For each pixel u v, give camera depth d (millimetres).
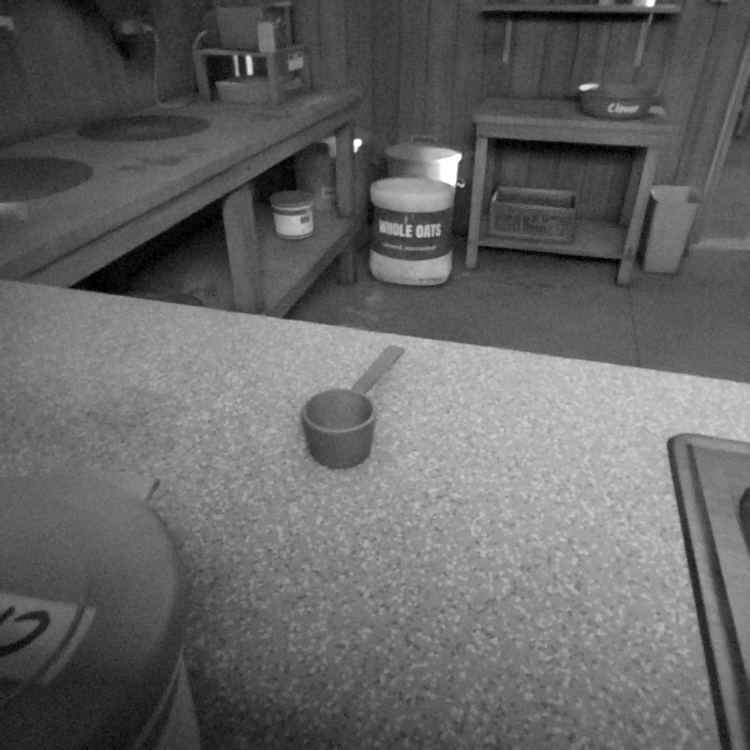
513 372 540
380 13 2956
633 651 315
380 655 313
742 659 309
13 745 158
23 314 633
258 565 361
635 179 2976
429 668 307
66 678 175
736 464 434
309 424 416
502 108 2717
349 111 2378
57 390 515
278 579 353
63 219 1096
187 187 1368
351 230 2615
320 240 2447
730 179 4385
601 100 2527
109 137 1653
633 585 349
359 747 275
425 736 279
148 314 633
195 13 2286
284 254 2321
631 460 441
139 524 223
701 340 2414
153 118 1883
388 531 384
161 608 193
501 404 499
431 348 575
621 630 325
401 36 2984
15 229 1051
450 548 372
